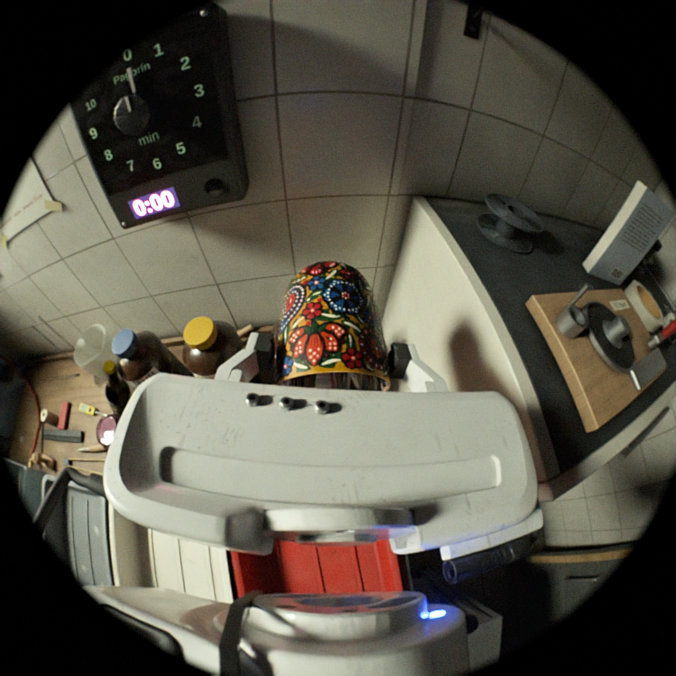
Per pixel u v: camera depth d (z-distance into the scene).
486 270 0.268
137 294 0.415
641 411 0.169
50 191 0.184
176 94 0.145
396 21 0.136
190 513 0.060
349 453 0.095
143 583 0.256
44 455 0.335
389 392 0.122
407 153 0.294
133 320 0.472
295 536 0.078
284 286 0.482
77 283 0.341
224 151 0.216
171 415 0.094
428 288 0.358
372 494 0.086
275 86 0.196
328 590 0.305
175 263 0.382
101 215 0.260
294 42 0.153
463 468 0.095
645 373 0.168
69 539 0.253
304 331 0.150
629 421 0.164
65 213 0.226
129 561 0.262
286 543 0.351
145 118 0.143
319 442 0.098
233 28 0.123
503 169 0.312
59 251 0.271
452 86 0.207
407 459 0.095
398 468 0.095
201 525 0.058
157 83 0.127
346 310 0.157
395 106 0.233
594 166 0.274
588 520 0.525
